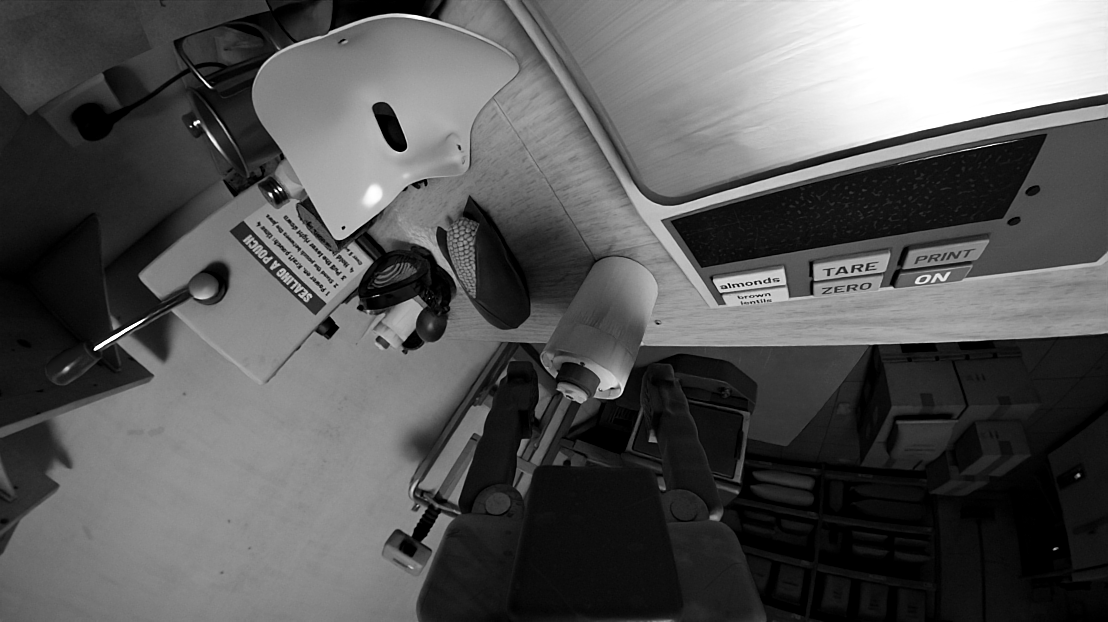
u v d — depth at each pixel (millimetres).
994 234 60
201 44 193
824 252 108
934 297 123
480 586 53
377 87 136
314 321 345
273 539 491
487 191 241
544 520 52
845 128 50
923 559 1092
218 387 465
